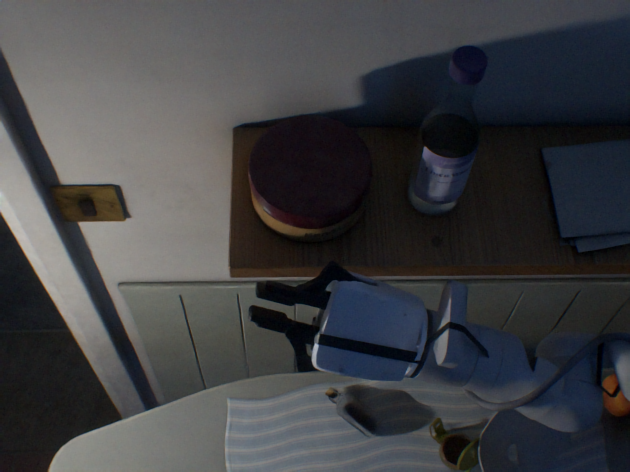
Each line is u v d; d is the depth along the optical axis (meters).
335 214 0.867
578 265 0.913
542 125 1.006
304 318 1.474
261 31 0.855
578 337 0.877
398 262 0.907
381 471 1.331
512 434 1.321
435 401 1.389
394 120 0.991
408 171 0.965
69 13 0.827
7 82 0.915
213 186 1.107
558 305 1.451
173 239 1.229
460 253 0.915
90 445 1.340
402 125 0.999
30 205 1.097
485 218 0.937
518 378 0.852
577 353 0.850
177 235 1.219
